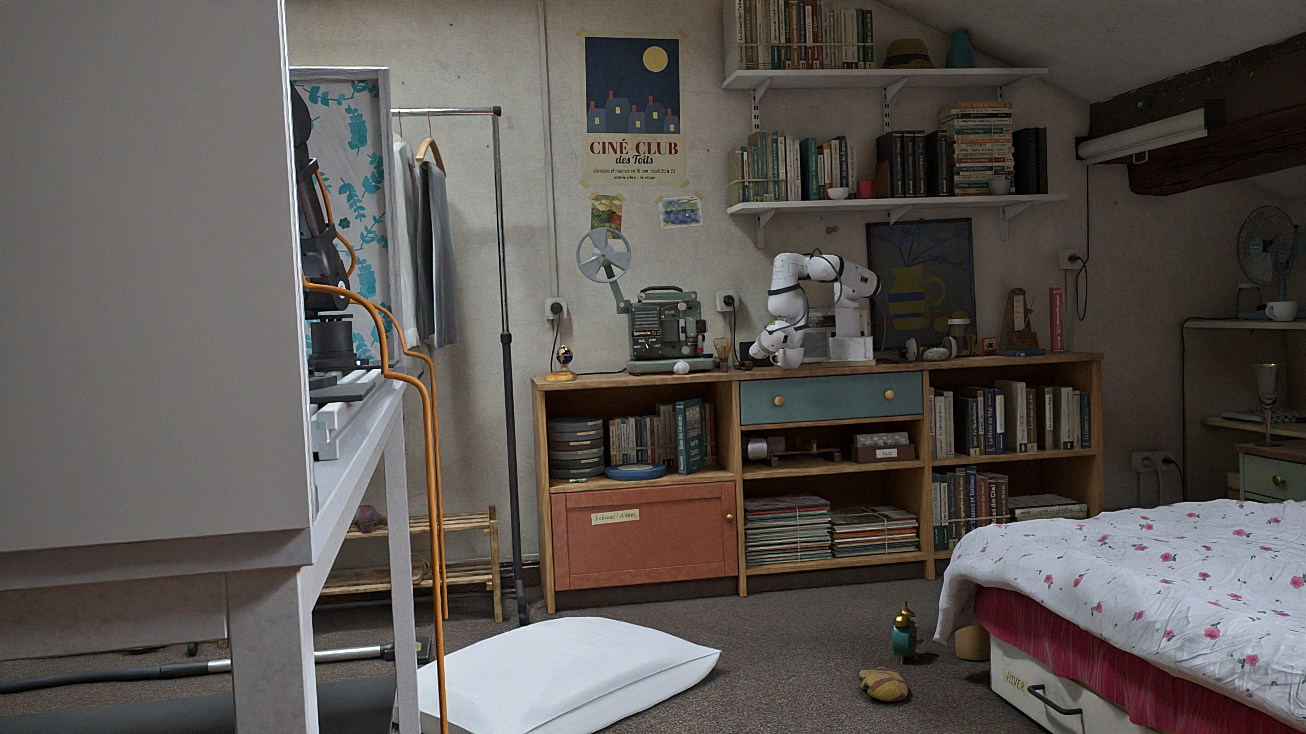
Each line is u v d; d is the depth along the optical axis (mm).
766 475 3420
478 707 2305
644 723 2413
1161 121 3443
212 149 562
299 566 588
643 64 3655
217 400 569
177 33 556
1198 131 3278
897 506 3755
